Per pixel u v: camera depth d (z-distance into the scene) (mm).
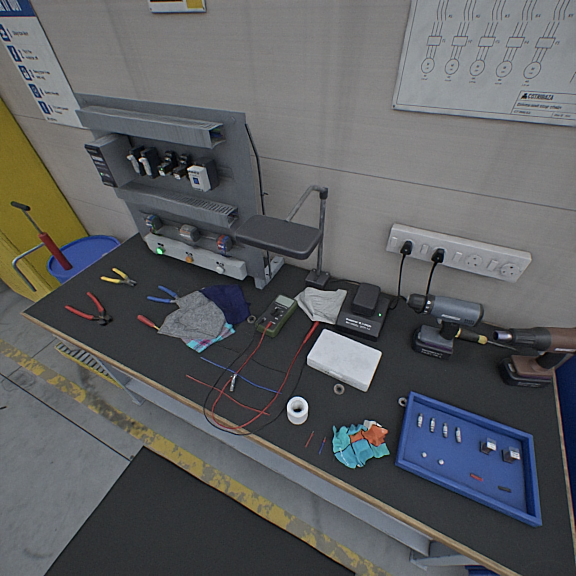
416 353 947
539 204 733
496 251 819
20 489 1467
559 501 668
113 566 1254
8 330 2177
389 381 883
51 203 1725
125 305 1131
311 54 736
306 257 660
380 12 630
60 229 1811
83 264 1597
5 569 1262
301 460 744
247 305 1100
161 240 1198
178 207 956
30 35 1077
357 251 1080
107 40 960
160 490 1442
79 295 1176
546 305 899
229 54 822
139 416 1704
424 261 984
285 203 1080
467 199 799
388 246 960
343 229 1043
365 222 985
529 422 789
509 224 794
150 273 1257
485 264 855
